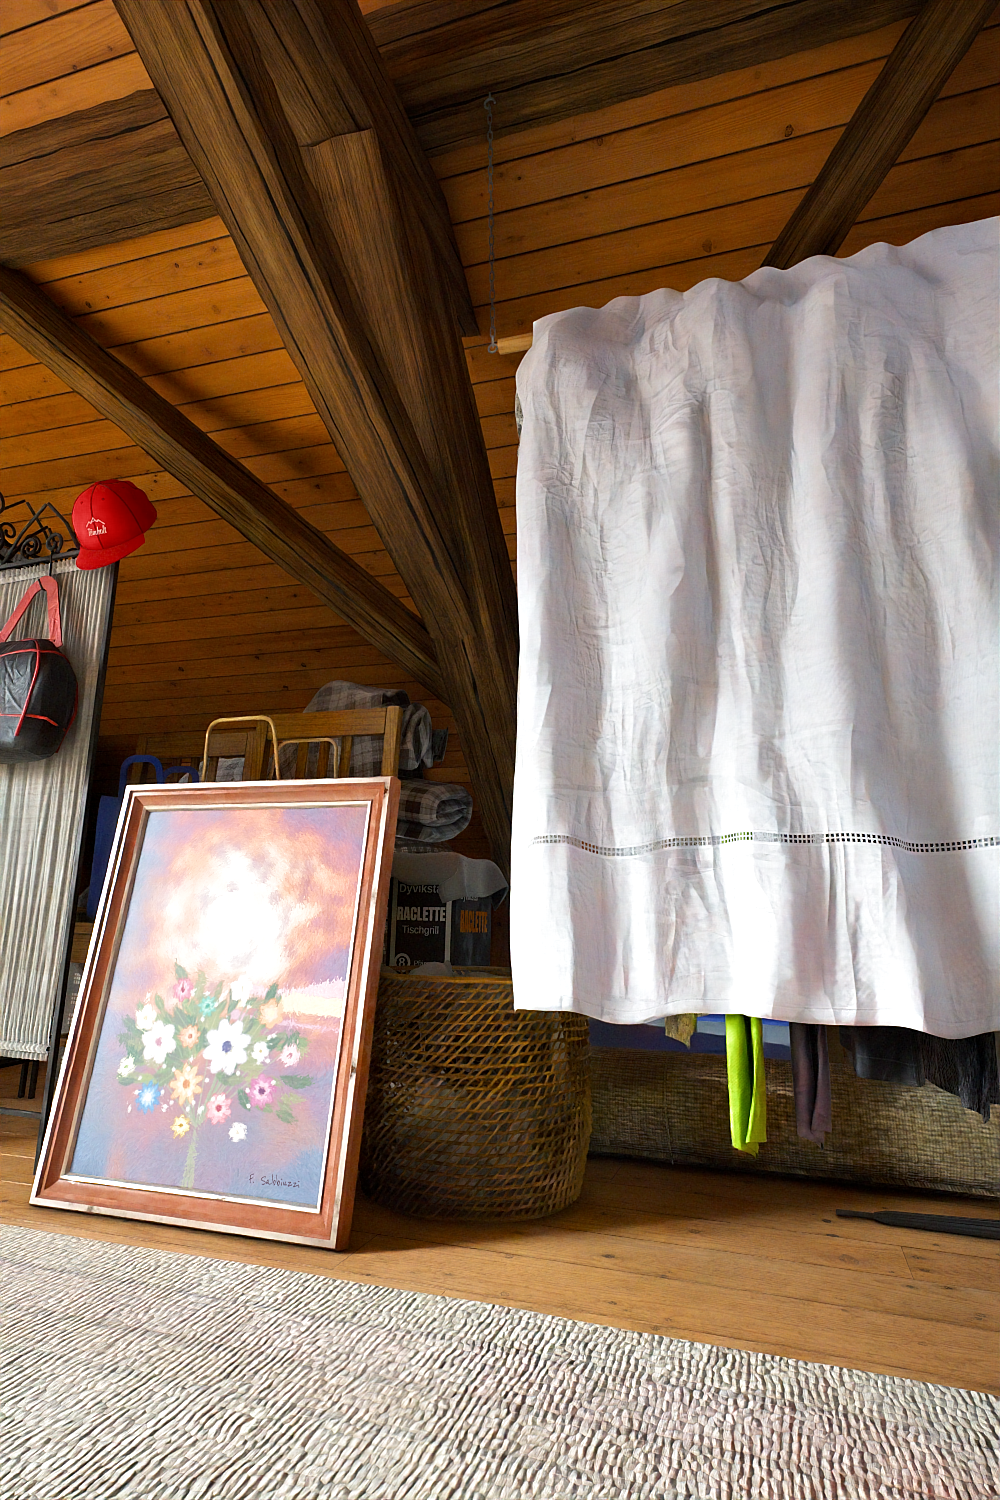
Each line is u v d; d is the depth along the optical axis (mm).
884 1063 1041
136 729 3767
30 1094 2294
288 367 2429
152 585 3131
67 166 2041
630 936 1116
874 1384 933
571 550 1248
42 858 1798
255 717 1693
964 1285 1221
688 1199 1563
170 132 1960
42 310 2306
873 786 1034
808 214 1746
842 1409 883
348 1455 784
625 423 1271
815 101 1796
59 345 2290
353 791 1534
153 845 1643
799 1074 1079
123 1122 1457
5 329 2312
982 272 1184
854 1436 837
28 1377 906
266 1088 1401
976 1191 1596
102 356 2354
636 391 1301
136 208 2112
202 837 1615
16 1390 882
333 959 1445
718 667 1148
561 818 1147
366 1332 1015
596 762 1166
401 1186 1433
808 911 1028
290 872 1530
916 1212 1534
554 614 1211
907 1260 1306
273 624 3155
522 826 1208
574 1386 909
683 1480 762
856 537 1111
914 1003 963
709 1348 999
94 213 2128
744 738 1103
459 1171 1550
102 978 1563
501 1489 743
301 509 2766
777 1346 1023
